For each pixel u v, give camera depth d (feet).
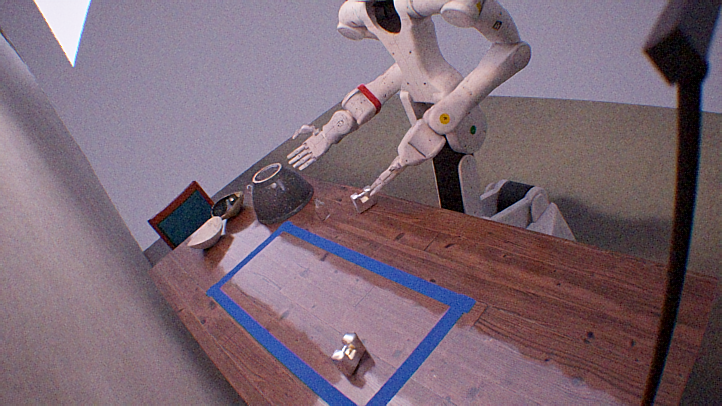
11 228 1.613
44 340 1.165
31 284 1.411
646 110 8.240
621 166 7.228
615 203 6.591
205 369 4.545
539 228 5.213
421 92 4.127
